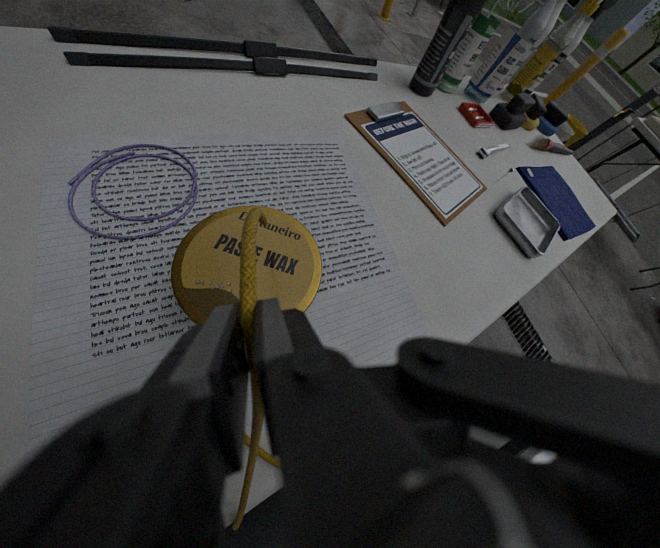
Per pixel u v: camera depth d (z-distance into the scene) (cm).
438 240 27.2
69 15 106.6
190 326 15.7
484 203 33.8
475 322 24.4
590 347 143.1
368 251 23.1
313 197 23.4
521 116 47.6
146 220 17.3
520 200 37.6
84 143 17.8
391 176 28.8
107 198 16.9
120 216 16.5
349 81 34.6
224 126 23.3
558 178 47.2
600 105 534.3
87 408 12.3
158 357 14.4
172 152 20.2
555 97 209.2
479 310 25.2
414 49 237.2
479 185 34.5
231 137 23.0
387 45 217.5
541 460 23.1
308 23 183.6
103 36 21.7
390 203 26.8
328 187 24.6
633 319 177.3
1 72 17.6
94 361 13.2
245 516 40.4
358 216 24.4
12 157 15.6
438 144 35.1
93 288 14.5
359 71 35.3
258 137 24.1
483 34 35.4
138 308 15.0
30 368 12.0
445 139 37.3
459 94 47.5
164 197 18.4
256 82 27.5
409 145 32.2
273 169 23.2
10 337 12.2
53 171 16.2
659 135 151.2
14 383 11.6
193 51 26.1
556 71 497.2
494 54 40.8
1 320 12.3
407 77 42.1
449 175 32.7
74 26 105.0
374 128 31.0
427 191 29.4
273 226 15.2
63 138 17.4
